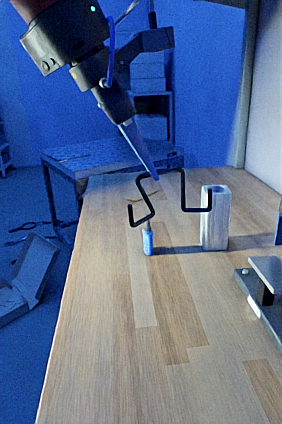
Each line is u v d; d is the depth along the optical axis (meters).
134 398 0.433
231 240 0.825
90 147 2.390
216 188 0.775
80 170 1.824
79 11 0.309
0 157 4.217
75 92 4.516
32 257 2.051
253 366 0.472
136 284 0.668
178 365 0.479
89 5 0.315
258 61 1.218
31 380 1.410
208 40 1.805
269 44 1.124
